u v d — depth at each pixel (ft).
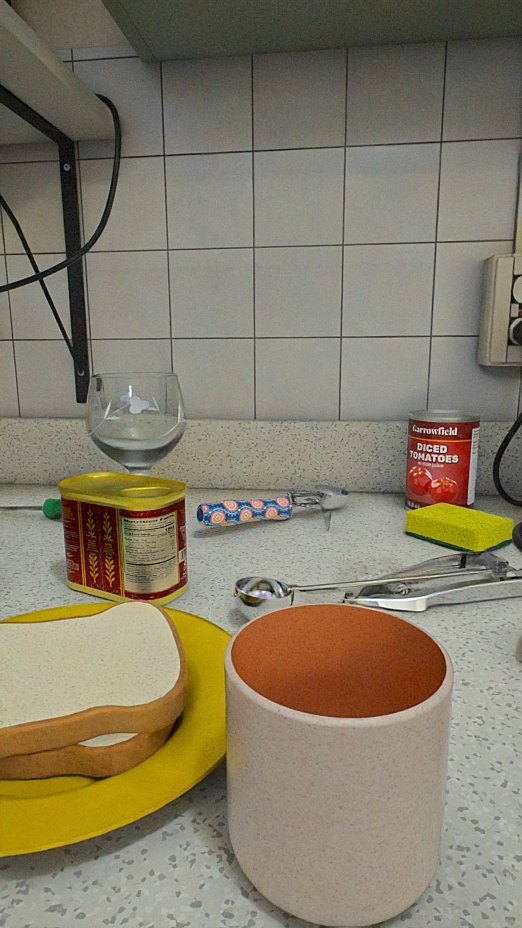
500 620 1.298
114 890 0.665
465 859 0.702
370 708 0.812
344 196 2.232
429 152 2.164
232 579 1.534
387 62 2.121
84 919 0.632
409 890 0.608
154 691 0.856
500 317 2.107
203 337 2.411
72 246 2.389
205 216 2.311
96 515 1.376
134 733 0.824
